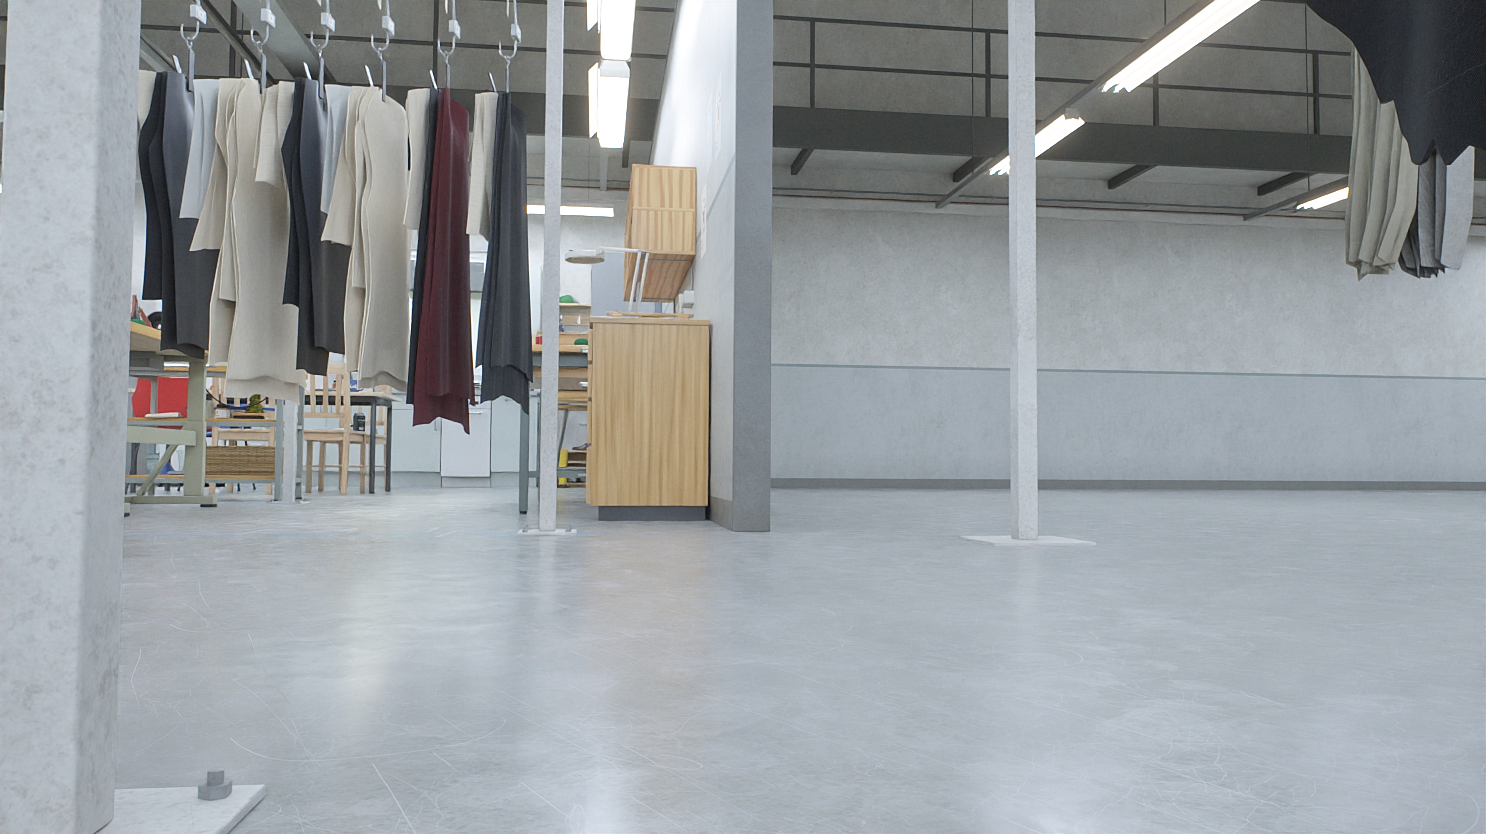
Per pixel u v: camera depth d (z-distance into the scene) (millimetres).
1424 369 12046
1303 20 12037
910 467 11181
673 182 5008
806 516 4666
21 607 574
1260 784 735
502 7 10818
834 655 1227
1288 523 4333
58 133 588
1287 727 898
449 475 9969
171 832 602
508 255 2927
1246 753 815
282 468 6328
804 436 11042
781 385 11033
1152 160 10626
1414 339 12046
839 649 1268
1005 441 11335
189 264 2857
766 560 2465
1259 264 11828
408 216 2759
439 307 2846
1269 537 3426
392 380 3021
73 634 577
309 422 9824
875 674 1116
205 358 5253
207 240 2731
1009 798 700
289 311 3034
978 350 11340
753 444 3558
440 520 4131
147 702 964
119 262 618
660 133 8109
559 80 3430
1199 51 11846
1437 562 2530
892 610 1617
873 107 11304
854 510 5348
